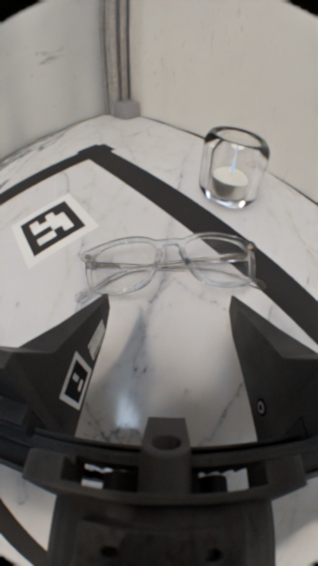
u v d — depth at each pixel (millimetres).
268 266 190
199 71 241
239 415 128
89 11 169
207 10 134
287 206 240
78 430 121
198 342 155
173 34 202
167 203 229
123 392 136
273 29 111
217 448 56
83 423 123
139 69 303
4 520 70
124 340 154
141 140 318
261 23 113
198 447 56
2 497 83
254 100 218
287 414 65
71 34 205
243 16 117
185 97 294
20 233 207
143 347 152
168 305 169
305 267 192
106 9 167
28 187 253
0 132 285
